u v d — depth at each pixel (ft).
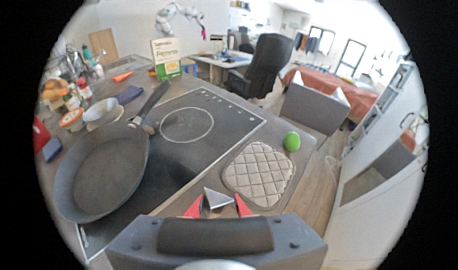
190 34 4.838
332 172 4.210
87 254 0.303
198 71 6.444
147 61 2.635
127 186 0.618
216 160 0.845
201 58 4.835
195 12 3.582
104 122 0.902
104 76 2.065
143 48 3.780
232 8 10.079
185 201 0.649
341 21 10.988
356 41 11.709
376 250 0.874
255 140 0.988
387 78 5.065
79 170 0.600
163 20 3.036
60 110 1.073
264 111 1.347
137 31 3.237
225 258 0.172
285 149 0.989
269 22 15.305
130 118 1.068
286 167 0.824
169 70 1.719
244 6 10.241
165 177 0.719
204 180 0.754
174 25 4.079
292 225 0.252
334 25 12.396
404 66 2.327
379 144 2.290
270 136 1.080
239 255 0.178
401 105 1.781
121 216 0.505
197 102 1.331
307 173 4.152
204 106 1.286
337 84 6.377
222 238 0.193
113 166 0.688
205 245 0.182
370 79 7.984
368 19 6.224
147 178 0.694
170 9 2.826
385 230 0.958
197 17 3.899
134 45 3.463
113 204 0.525
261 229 0.208
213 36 4.123
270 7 13.445
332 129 3.987
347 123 6.962
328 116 3.815
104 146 0.786
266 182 0.738
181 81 1.751
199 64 6.224
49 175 0.506
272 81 4.531
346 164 3.696
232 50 6.633
